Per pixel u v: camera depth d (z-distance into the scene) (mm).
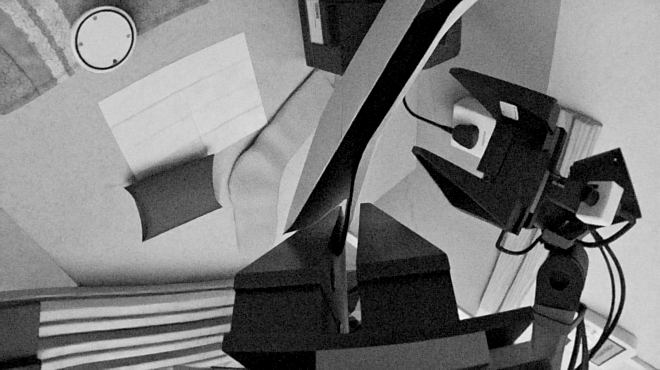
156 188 350
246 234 492
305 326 84
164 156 362
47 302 290
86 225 323
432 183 764
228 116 399
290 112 453
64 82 251
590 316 542
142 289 397
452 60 550
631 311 481
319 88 468
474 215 288
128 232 366
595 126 392
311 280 91
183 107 354
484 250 739
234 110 401
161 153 358
